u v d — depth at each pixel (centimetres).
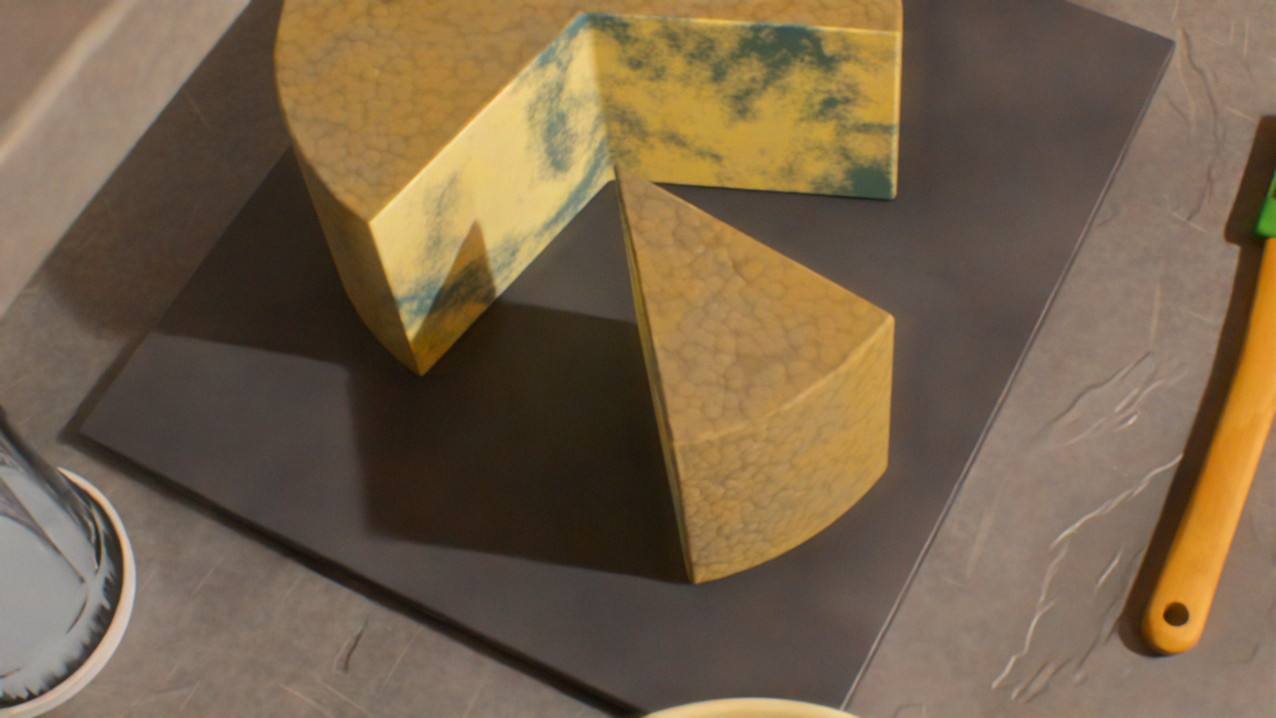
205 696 58.4
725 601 57.9
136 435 62.4
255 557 60.8
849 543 58.6
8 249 26.9
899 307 62.8
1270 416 59.8
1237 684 56.2
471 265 61.5
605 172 65.6
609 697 56.8
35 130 26.5
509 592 58.6
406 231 57.3
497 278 63.3
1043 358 62.5
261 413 62.5
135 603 60.2
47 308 66.4
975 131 66.2
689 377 52.1
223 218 67.8
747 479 53.7
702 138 63.5
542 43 58.5
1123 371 62.0
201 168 69.1
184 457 61.8
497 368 62.7
